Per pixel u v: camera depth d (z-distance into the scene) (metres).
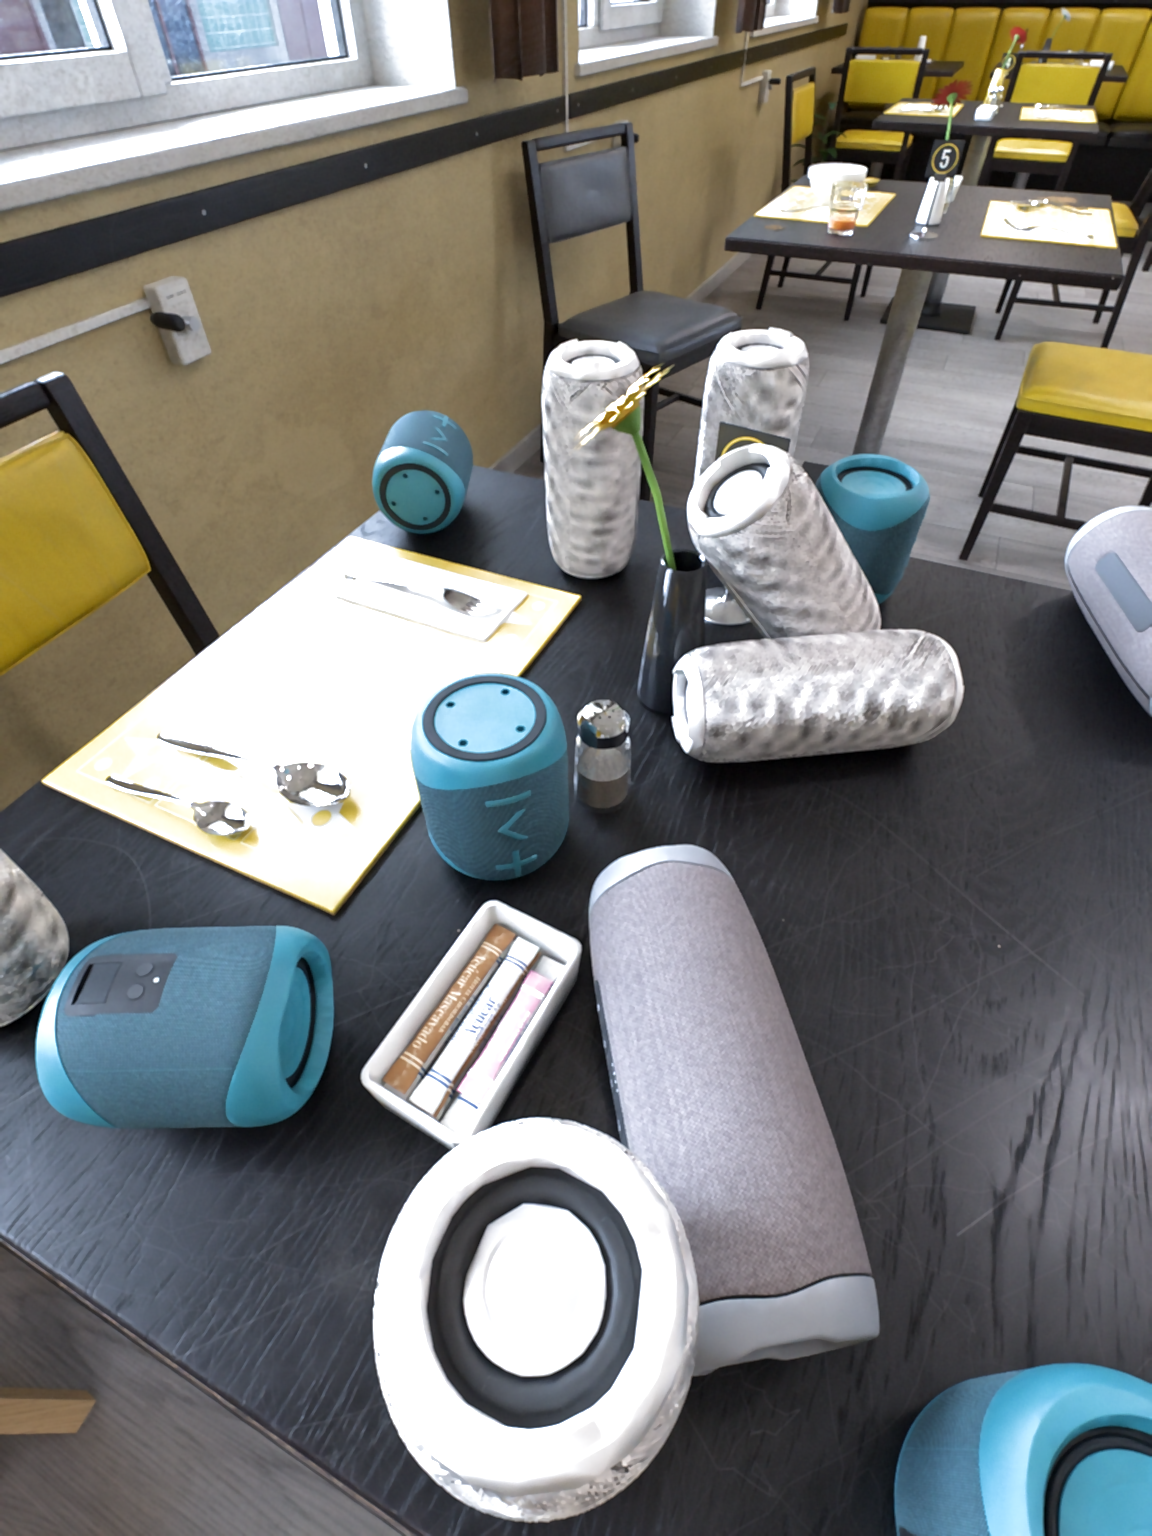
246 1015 0.331
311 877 0.486
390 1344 0.172
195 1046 0.327
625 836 0.512
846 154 4.424
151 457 1.306
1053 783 0.540
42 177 1.015
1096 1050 0.407
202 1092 0.330
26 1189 0.367
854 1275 0.274
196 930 0.372
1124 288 3.037
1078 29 4.621
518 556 0.758
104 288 1.149
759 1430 0.303
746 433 0.574
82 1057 0.327
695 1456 0.298
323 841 0.506
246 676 0.626
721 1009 0.330
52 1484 0.831
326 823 0.517
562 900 0.477
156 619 1.416
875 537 0.623
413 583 0.699
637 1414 0.162
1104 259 1.493
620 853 0.502
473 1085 0.377
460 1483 0.161
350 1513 0.814
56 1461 0.844
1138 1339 0.321
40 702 1.256
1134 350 3.223
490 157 1.910
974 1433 0.235
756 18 2.988
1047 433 1.806
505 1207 0.197
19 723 1.234
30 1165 0.374
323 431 1.666
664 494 2.383
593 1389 0.172
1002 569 2.067
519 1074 0.393
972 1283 0.336
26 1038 0.419
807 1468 0.295
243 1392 0.313
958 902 0.473
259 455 1.522
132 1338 0.921
